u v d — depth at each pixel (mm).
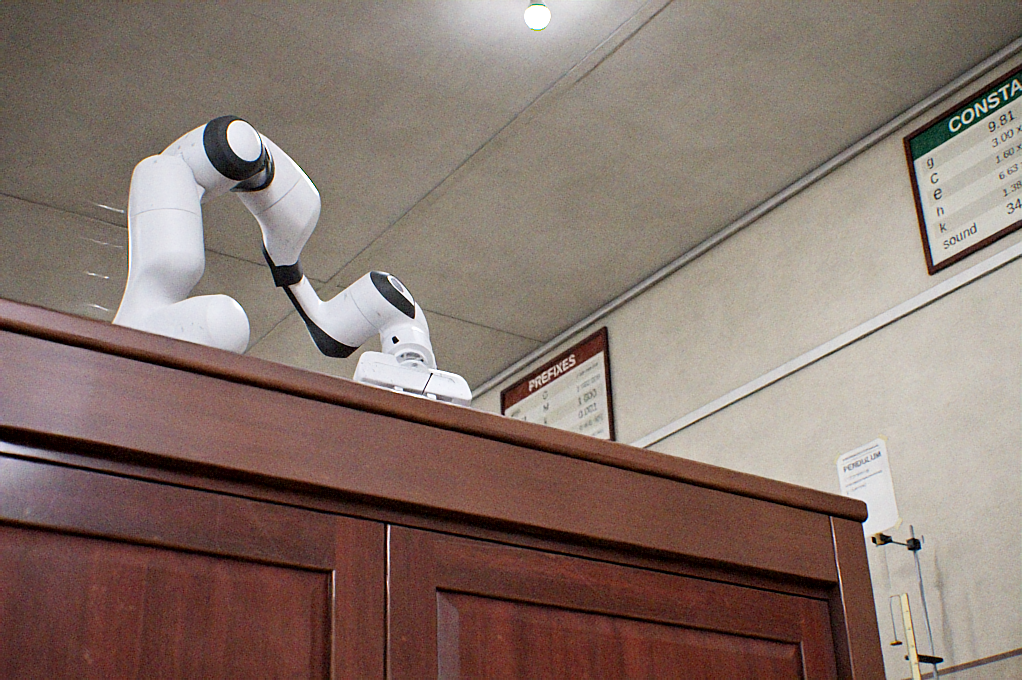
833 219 4919
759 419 5006
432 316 5914
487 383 6534
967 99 4509
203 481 1301
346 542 1367
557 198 5118
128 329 1287
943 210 4502
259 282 5597
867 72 4507
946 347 4378
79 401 1239
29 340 1234
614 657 1505
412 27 4212
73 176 4860
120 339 1277
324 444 1372
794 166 4989
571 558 1525
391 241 5348
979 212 4379
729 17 4230
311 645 1302
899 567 4340
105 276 5502
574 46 4326
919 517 4319
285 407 1362
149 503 1263
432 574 1411
